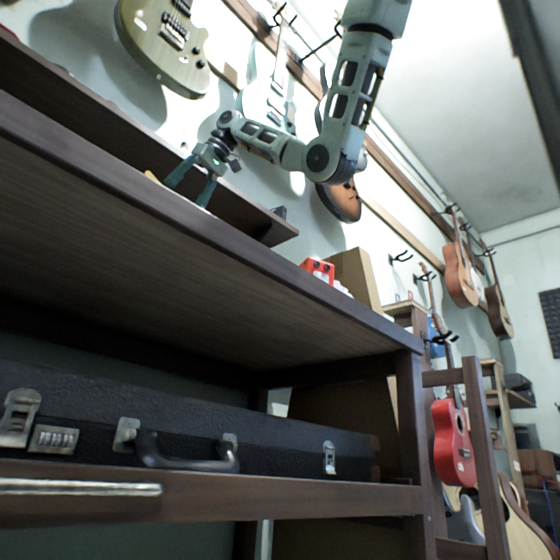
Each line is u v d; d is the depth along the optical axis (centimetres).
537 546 140.4
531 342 325.0
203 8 154.4
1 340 77.6
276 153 83.2
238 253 53.8
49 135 38.5
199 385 108.6
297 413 110.7
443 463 120.8
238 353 103.1
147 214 48.1
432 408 132.2
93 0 115.9
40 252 59.3
